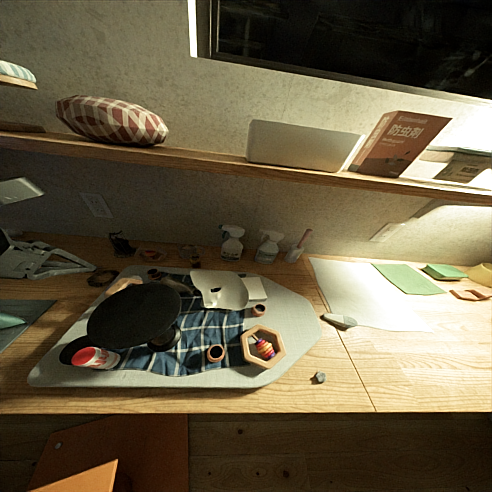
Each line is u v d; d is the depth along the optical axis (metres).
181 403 0.300
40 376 0.289
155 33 0.289
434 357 0.424
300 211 0.586
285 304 0.478
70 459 0.633
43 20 0.280
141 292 0.211
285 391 0.331
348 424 0.809
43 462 0.621
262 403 0.312
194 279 0.442
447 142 0.416
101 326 0.171
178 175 0.488
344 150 0.296
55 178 0.499
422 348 0.441
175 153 0.309
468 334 0.495
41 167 0.473
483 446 0.798
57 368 0.300
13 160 0.459
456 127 0.391
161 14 0.274
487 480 0.711
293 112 0.372
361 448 0.748
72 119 0.271
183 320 0.403
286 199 0.549
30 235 0.654
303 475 0.668
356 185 0.314
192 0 0.281
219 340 0.373
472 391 0.369
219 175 0.487
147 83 0.338
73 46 0.301
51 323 0.389
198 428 0.743
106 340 0.161
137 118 0.280
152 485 0.606
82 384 0.286
